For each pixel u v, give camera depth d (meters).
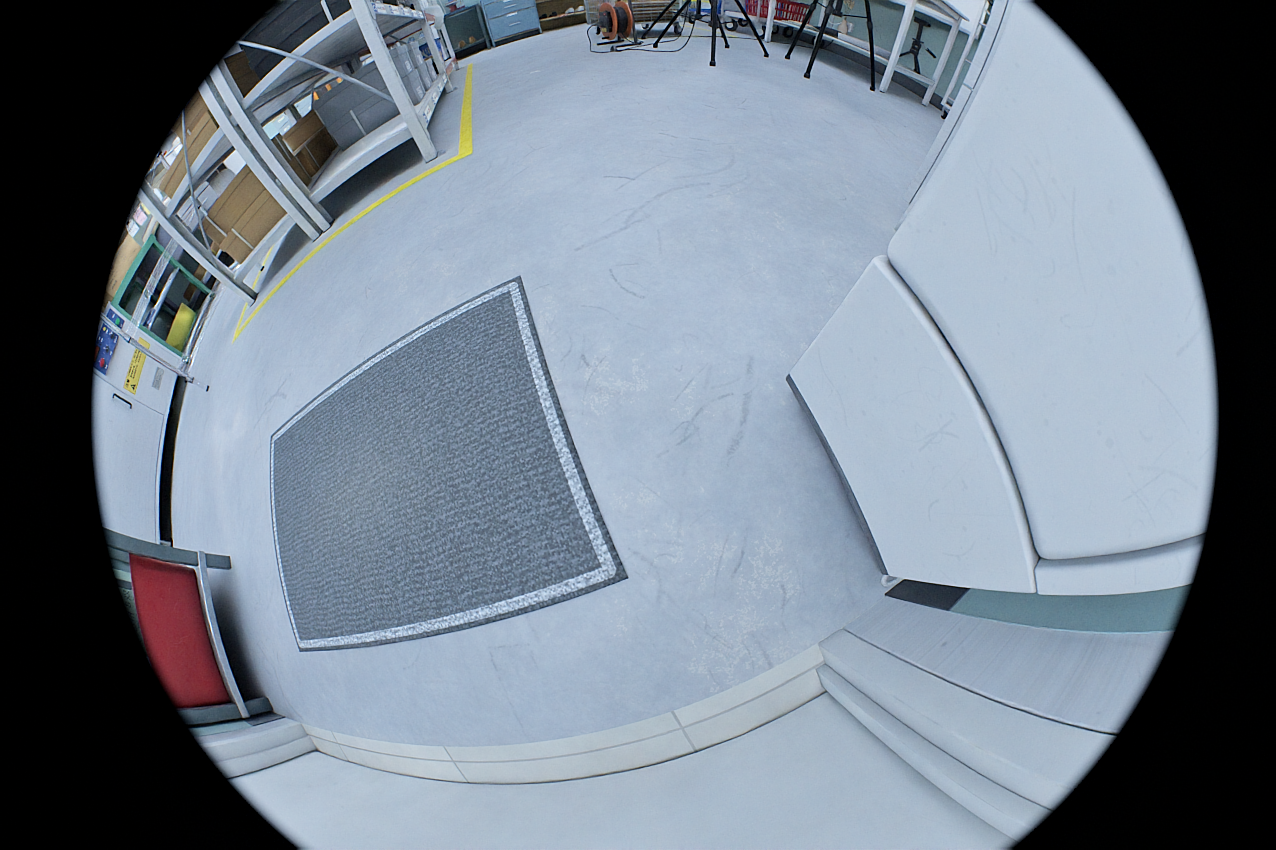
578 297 0.384
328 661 0.226
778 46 1.100
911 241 0.115
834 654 0.217
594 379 0.347
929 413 0.147
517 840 0.097
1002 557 0.106
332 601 0.257
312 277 0.472
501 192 0.480
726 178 0.465
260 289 0.519
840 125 0.589
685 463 0.316
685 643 0.260
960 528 0.139
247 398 0.375
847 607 0.261
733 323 0.365
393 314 0.398
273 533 0.281
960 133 0.059
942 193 0.084
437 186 0.520
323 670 0.219
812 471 0.308
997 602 0.130
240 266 0.400
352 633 0.245
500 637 0.262
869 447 0.214
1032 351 0.074
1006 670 0.074
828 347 0.220
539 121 0.597
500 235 0.435
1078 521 0.056
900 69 0.682
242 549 0.266
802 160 0.497
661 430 0.327
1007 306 0.079
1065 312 0.052
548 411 0.333
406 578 0.275
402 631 0.254
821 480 0.305
